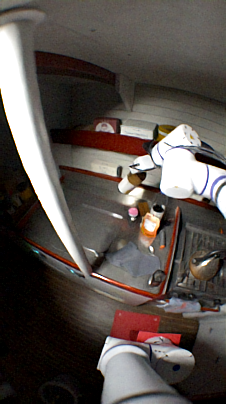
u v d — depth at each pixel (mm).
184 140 365
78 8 58
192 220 1168
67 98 1036
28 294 1456
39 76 517
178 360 297
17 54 89
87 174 1255
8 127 995
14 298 1388
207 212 1041
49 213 349
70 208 1160
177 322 1277
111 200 1219
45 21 74
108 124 984
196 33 94
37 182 270
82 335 1203
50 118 977
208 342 865
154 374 140
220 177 312
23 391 513
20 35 65
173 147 382
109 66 467
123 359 231
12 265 1685
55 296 1485
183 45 161
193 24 69
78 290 1557
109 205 1183
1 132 1072
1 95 733
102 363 278
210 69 249
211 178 340
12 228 994
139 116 1011
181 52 204
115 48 251
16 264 1703
